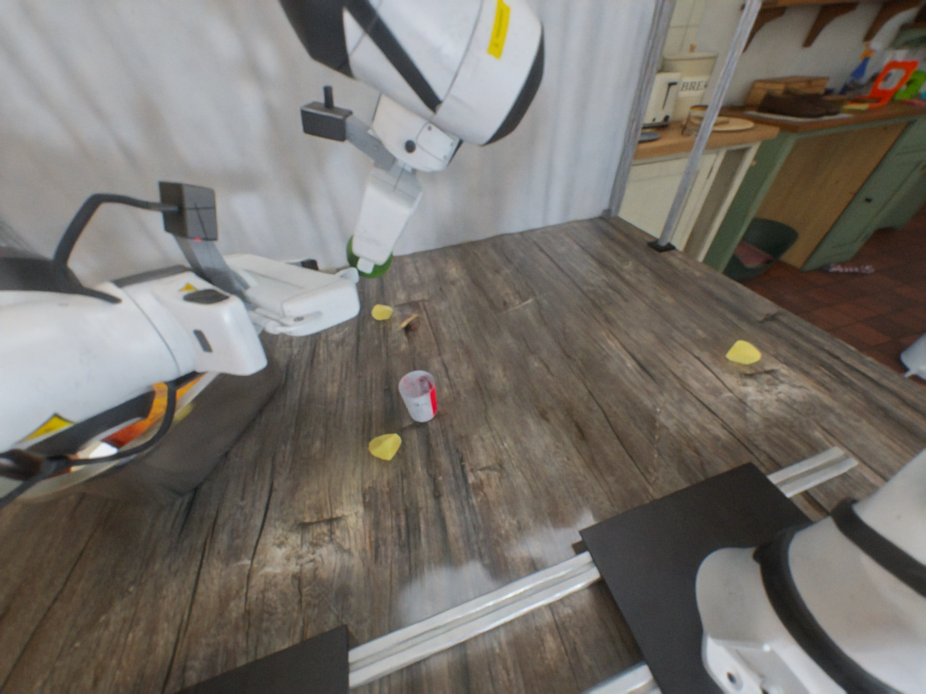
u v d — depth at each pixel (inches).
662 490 19.17
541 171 41.95
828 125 54.88
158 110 27.95
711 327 29.36
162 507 20.10
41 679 14.63
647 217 57.77
